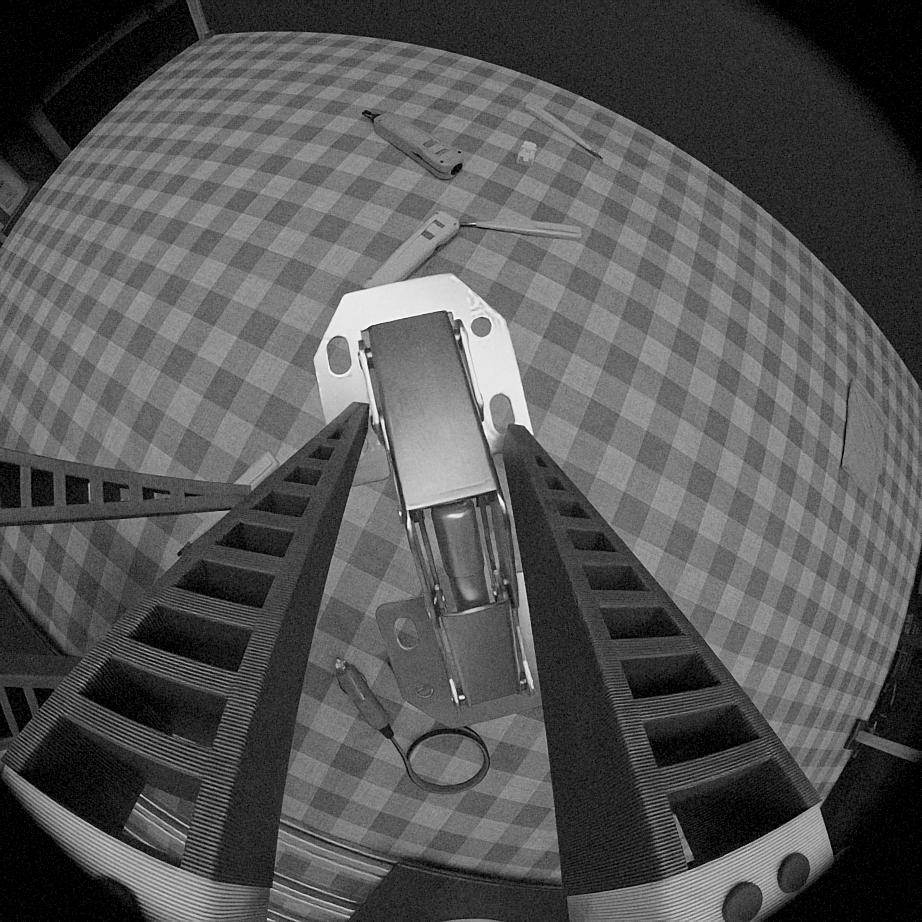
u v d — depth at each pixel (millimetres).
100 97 834
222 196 394
